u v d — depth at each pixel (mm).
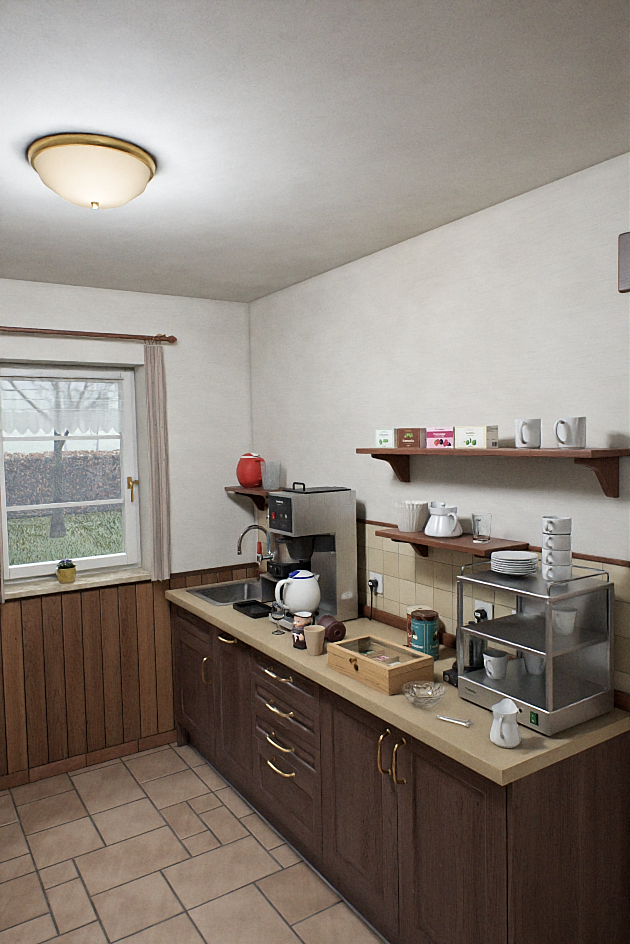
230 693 3089
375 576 2991
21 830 2957
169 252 2837
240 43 1342
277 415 3712
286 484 3663
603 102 1617
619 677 2004
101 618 3534
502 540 2333
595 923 1879
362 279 2996
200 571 3831
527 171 2036
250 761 2940
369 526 3026
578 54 1408
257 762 2881
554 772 1755
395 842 2083
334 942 2264
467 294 2462
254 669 2863
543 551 1924
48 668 3396
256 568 4009
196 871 2651
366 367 3002
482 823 1771
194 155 1869
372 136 1774
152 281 3352
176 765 3515
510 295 2294
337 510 2929
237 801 3154
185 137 1756
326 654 2540
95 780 3377
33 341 3309
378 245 2800
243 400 3951
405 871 2047
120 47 1347
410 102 1596
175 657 3688
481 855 1779
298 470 3548
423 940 1990
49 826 2983
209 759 3508
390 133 1759
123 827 2962
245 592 3808
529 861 1712
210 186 2102
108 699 3569
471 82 1511
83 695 3496
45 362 3444
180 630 3601
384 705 2051
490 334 2378
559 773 1766
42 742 3392
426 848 1960
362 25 1292
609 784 1892
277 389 3698
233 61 1406
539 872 1735
